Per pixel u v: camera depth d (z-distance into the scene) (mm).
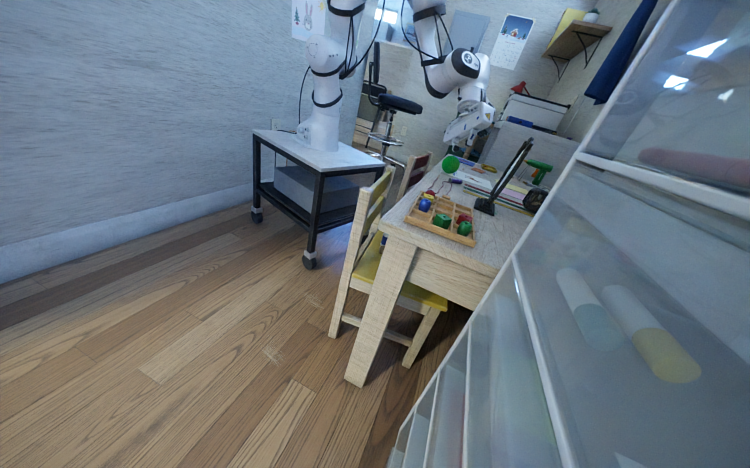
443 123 2874
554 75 2370
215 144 1066
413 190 602
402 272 465
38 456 430
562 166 1212
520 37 2348
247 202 1347
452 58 721
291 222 1289
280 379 635
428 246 401
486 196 742
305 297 887
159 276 803
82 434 465
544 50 2326
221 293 809
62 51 608
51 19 577
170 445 483
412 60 2734
